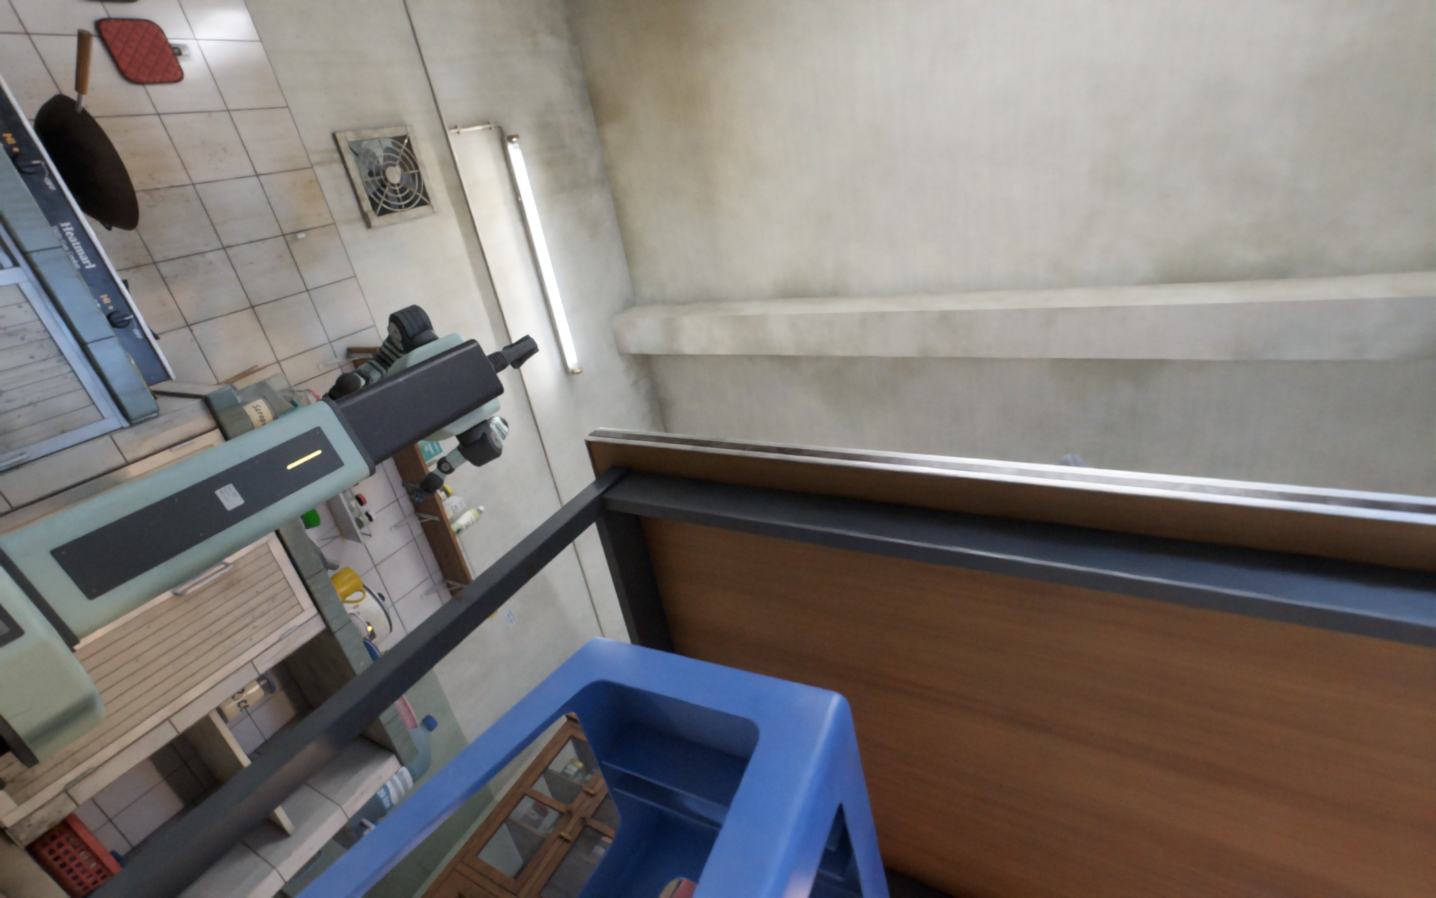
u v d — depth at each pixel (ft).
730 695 1.717
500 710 10.863
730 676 1.787
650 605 3.213
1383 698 1.853
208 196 6.875
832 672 2.919
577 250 11.789
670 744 2.096
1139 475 1.988
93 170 5.147
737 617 3.073
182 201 6.688
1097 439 10.068
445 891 7.957
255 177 7.238
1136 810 2.435
